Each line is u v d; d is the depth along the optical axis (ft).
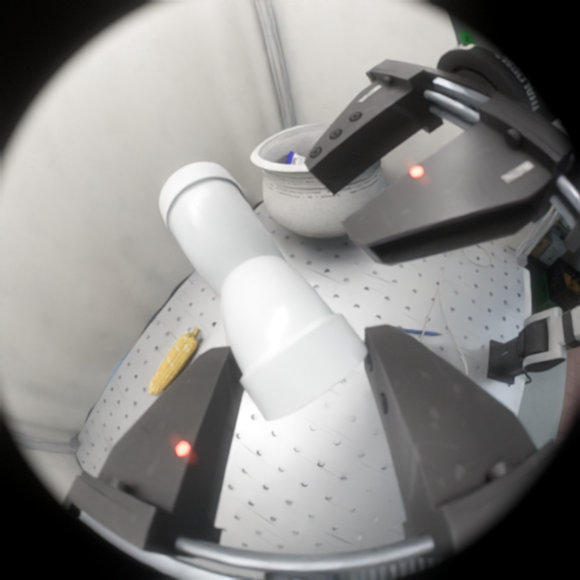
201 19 0.646
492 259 1.390
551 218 0.816
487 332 1.108
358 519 0.695
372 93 0.263
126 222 1.197
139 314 1.590
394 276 1.508
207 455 0.168
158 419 0.183
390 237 0.203
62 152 0.598
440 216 0.166
